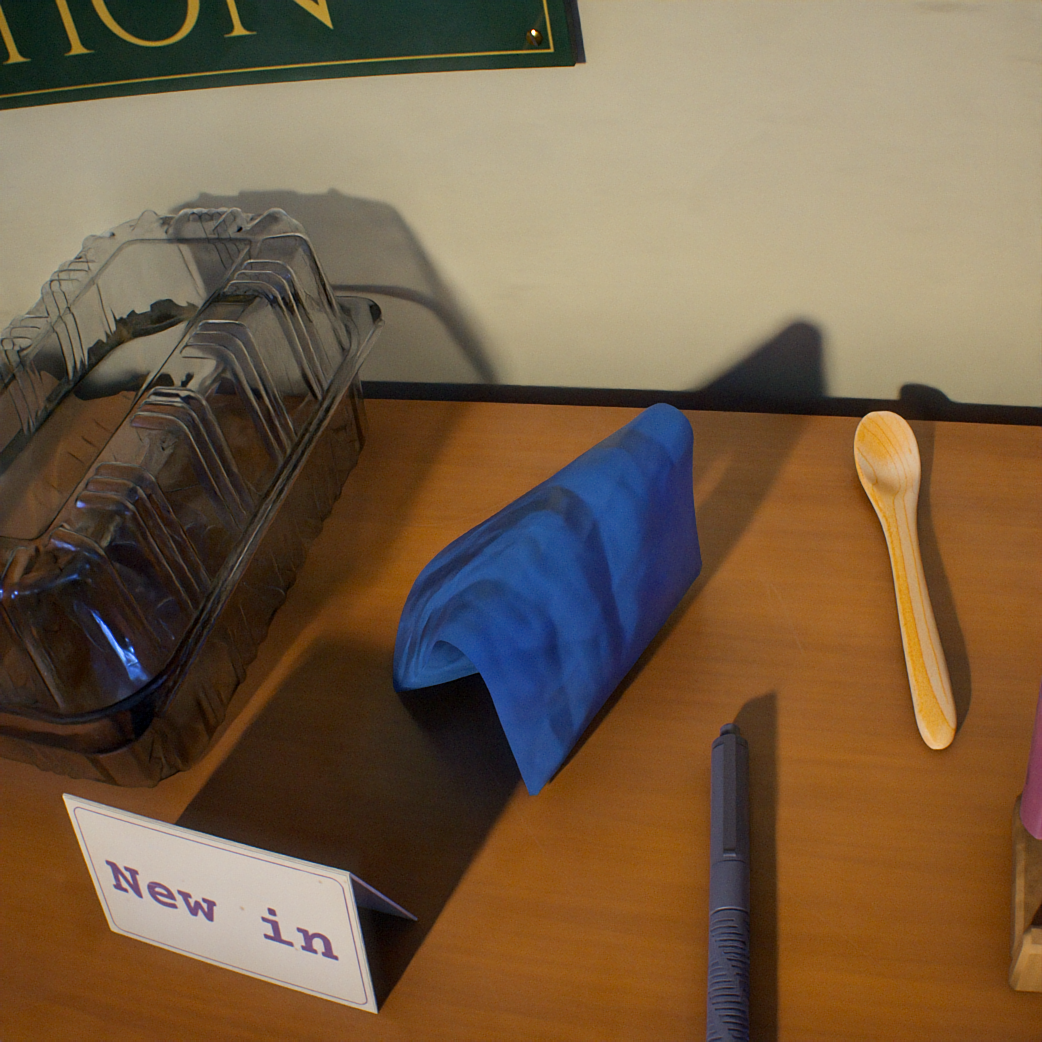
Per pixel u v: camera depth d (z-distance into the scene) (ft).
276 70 1.457
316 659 1.407
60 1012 1.123
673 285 1.581
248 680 1.399
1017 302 1.468
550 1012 1.064
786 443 1.538
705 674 1.307
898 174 1.393
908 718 1.224
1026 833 1.065
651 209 1.511
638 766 1.239
